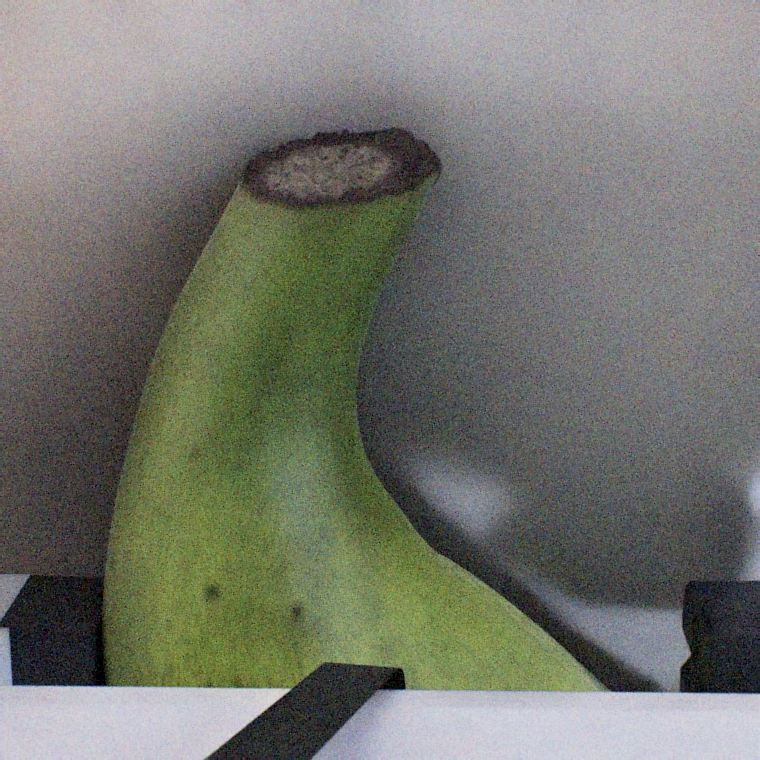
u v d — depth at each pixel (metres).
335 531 0.153
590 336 0.169
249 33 0.154
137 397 0.176
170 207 0.164
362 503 0.157
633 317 0.167
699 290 0.165
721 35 0.151
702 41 0.152
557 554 0.184
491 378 0.172
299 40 0.154
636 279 0.165
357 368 0.158
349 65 0.155
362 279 0.150
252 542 0.150
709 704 0.122
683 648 0.190
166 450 0.153
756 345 0.168
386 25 0.153
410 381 0.173
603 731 0.117
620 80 0.154
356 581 0.153
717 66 0.153
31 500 0.184
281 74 0.156
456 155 0.159
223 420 0.150
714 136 0.157
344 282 0.149
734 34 0.151
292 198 0.147
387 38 0.153
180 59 0.155
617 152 0.158
